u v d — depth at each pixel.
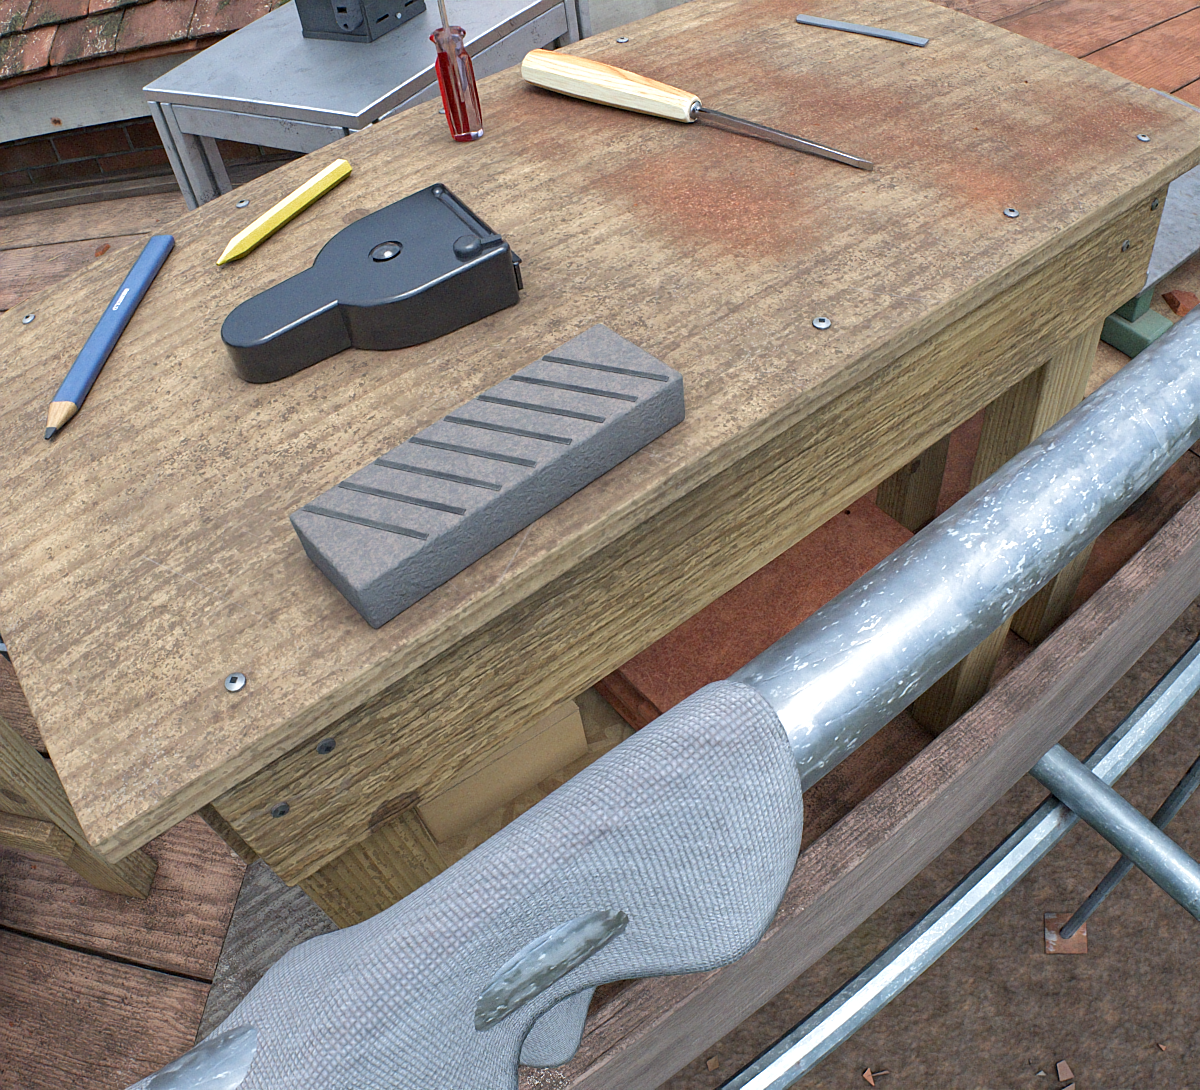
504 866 0.296
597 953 0.332
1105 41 2.112
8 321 0.540
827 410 0.477
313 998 0.285
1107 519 0.396
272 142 0.919
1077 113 0.562
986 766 0.868
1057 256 0.533
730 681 0.339
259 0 1.654
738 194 0.525
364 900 0.534
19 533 0.425
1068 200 0.501
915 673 0.356
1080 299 0.586
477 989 0.297
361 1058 0.268
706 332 0.455
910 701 0.364
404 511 0.371
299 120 0.878
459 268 0.453
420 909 0.295
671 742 0.317
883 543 0.873
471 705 0.443
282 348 0.455
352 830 0.446
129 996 0.979
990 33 0.644
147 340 0.504
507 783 0.850
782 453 0.475
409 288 0.450
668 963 0.342
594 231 0.516
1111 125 0.552
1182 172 0.541
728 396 0.427
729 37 0.660
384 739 0.420
